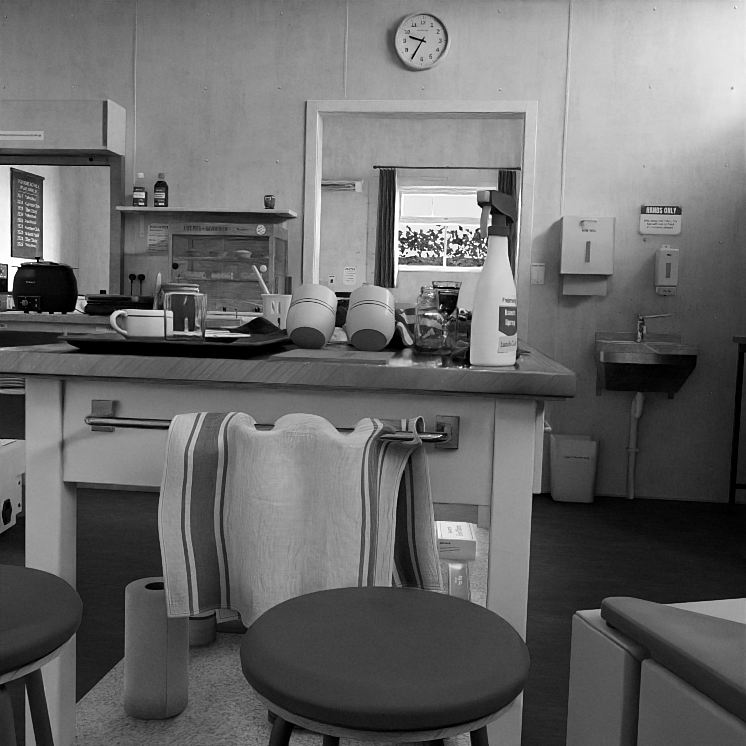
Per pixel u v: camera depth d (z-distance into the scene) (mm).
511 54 4549
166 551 1250
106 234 10199
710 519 4181
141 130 4822
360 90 4659
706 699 280
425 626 934
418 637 902
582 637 352
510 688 845
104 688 1626
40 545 1362
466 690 813
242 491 1218
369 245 9830
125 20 4788
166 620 1501
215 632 1855
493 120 9563
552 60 4526
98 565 3152
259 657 868
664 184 4503
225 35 4726
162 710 1511
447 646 885
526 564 1270
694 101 4455
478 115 4625
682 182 4492
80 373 1280
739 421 4276
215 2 4719
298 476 1222
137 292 4893
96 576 3026
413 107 4616
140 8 4772
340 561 1188
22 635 908
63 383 1346
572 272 4474
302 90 4697
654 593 3031
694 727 282
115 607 2725
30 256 9103
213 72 4749
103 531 3619
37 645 917
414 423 1208
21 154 4872
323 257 9904
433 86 4610
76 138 4622
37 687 1098
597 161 4536
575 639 358
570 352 4625
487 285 1271
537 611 2810
